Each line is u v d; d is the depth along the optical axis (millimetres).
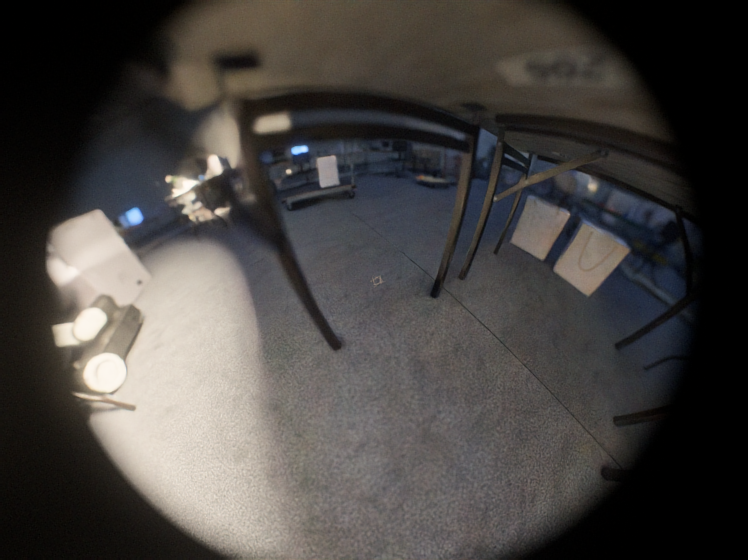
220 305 618
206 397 272
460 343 484
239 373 377
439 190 2399
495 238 1083
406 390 380
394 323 576
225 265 919
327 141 165
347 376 421
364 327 567
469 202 1898
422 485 163
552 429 170
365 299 674
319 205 1828
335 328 564
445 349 475
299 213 1654
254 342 487
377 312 619
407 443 257
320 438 265
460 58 83
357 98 141
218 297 663
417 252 937
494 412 277
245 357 430
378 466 211
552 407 218
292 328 555
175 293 660
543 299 570
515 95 120
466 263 676
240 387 339
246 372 386
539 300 570
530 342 421
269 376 393
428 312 605
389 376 420
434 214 1446
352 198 1971
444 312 598
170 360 320
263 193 159
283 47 60
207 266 924
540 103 108
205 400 263
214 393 293
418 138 218
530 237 866
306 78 129
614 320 326
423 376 410
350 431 287
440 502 121
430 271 799
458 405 321
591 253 459
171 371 287
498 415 266
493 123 289
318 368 438
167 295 636
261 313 602
